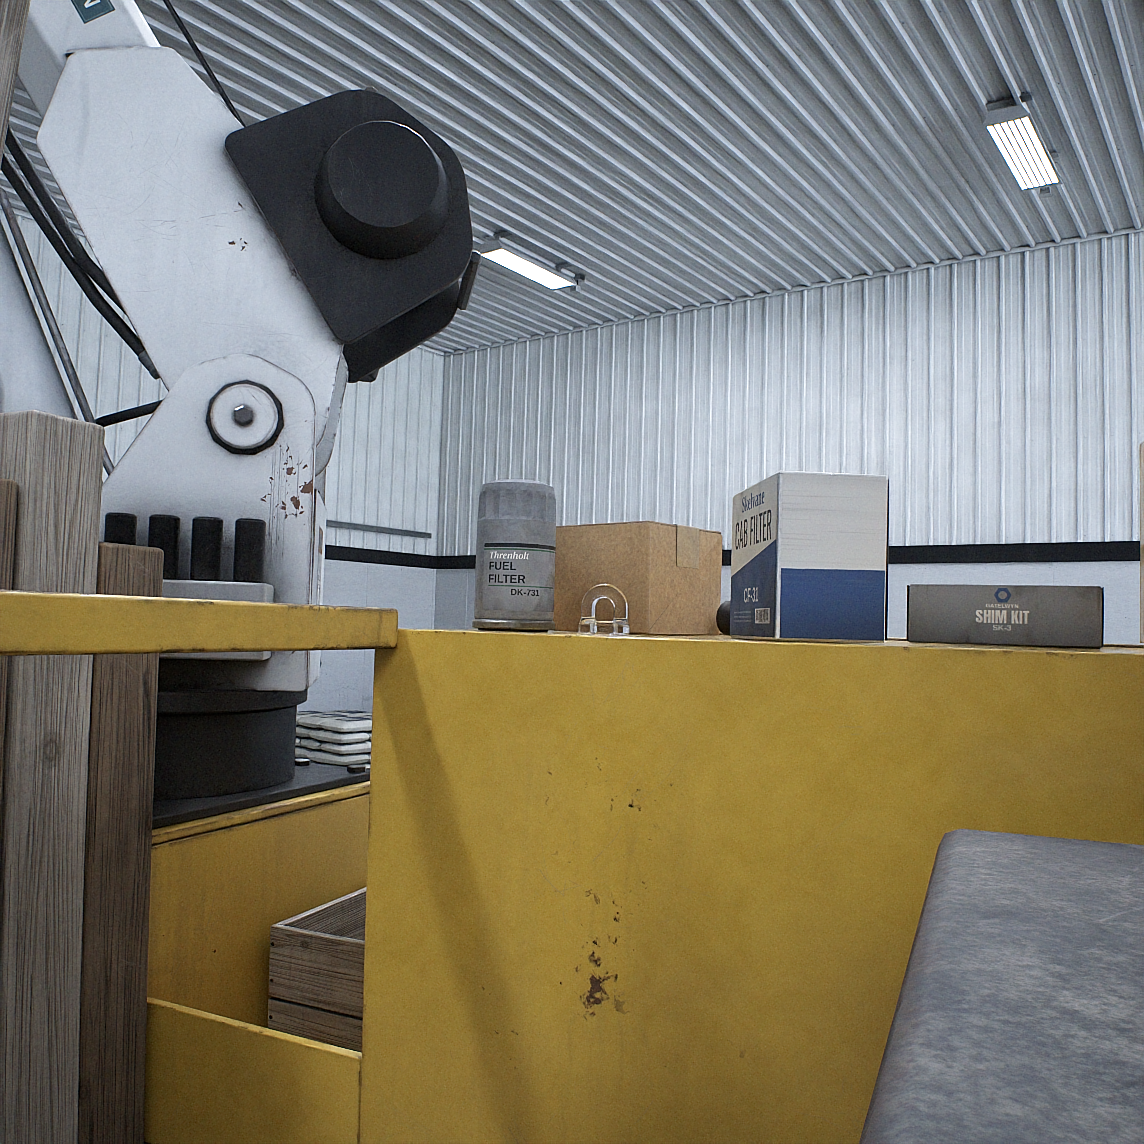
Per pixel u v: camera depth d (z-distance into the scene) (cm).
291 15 604.2
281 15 604.3
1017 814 73.8
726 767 83.1
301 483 135.7
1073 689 72.8
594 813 87.7
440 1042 92.6
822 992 78.8
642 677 86.6
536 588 105.3
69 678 96.2
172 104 138.7
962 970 37.4
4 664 90.2
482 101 698.8
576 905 87.9
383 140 135.8
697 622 118.6
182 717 126.9
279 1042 100.2
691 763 84.4
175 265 138.0
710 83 670.6
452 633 94.6
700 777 84.0
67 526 95.9
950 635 97.8
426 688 95.4
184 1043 105.3
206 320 138.5
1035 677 73.9
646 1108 84.2
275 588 134.5
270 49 642.4
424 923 94.0
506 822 91.1
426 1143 92.6
